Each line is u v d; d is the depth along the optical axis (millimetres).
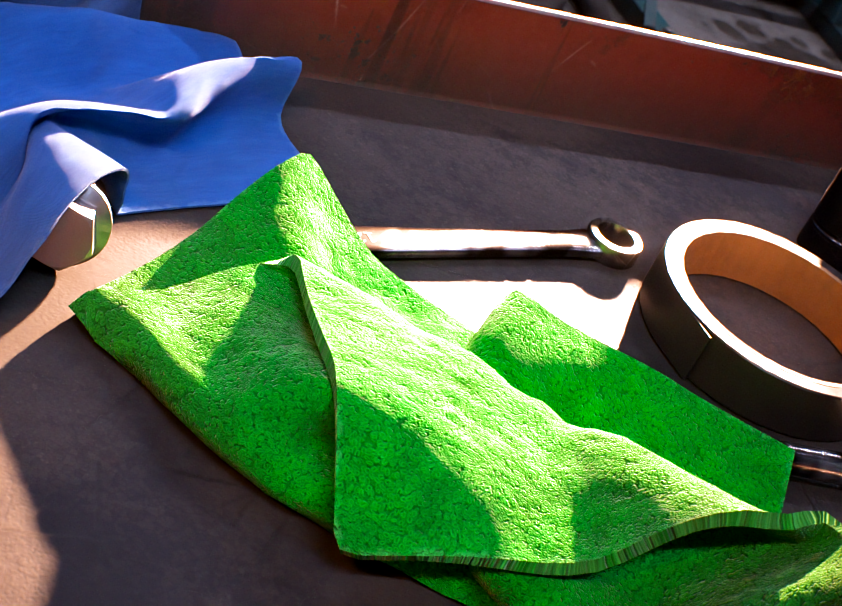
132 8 534
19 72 488
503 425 406
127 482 390
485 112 607
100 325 419
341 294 430
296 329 429
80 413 403
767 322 561
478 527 376
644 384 466
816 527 381
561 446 409
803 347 556
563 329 466
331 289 431
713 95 638
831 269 565
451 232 522
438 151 571
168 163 501
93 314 421
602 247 547
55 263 432
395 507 376
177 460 402
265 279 445
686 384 511
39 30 493
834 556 371
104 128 480
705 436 466
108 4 524
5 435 388
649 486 387
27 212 426
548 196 574
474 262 523
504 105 613
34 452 387
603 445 406
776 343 552
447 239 517
